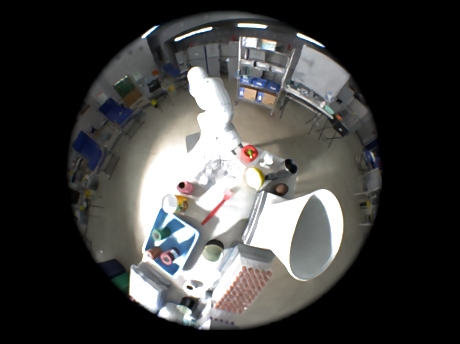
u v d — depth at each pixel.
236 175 0.414
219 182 0.404
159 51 3.177
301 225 0.199
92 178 0.948
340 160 1.268
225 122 0.234
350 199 0.853
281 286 0.507
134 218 0.927
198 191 0.390
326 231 0.106
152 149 1.415
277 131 1.505
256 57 1.761
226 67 3.211
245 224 0.334
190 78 0.211
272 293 0.470
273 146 1.364
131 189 1.114
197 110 1.794
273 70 0.841
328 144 1.456
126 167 1.292
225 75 3.287
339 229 0.075
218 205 0.361
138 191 1.105
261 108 1.811
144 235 0.842
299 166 1.222
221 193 0.386
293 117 1.752
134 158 1.366
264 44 0.488
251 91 1.442
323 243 0.095
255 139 1.415
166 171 1.232
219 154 0.457
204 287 0.204
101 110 0.761
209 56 2.144
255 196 0.377
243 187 0.394
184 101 2.064
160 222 0.324
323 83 0.732
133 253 0.672
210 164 0.437
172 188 0.395
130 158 1.375
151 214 0.981
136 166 1.288
